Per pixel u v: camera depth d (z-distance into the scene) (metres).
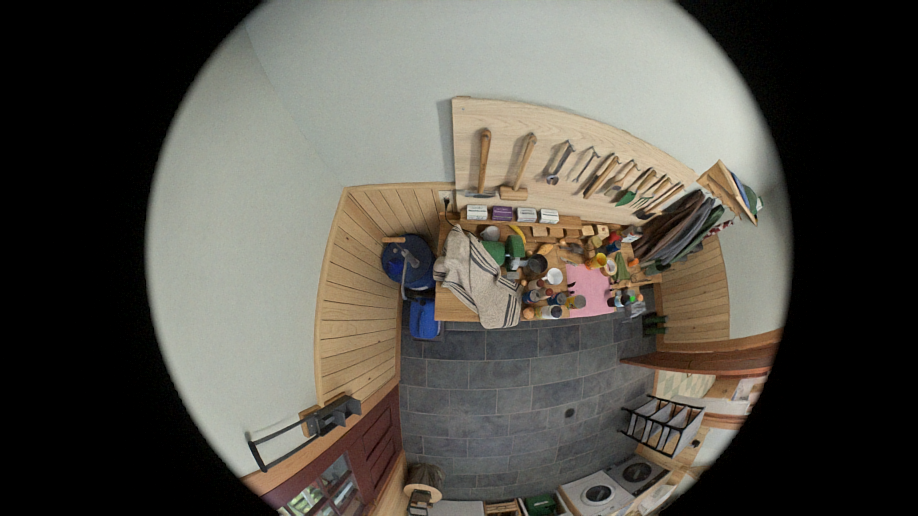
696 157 0.383
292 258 0.502
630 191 0.661
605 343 1.668
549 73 0.333
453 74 0.362
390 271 1.209
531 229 1.083
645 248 1.018
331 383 0.604
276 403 0.274
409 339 1.671
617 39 0.168
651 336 1.659
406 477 1.020
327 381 0.581
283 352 0.394
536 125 0.468
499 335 1.712
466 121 0.473
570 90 0.368
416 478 0.921
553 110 0.409
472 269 0.837
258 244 0.345
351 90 0.360
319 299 0.626
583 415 1.386
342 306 0.807
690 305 1.193
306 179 0.537
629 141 0.437
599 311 0.928
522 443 1.303
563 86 0.361
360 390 0.835
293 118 0.377
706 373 0.443
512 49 0.284
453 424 1.391
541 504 0.739
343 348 0.765
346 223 0.850
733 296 0.573
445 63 0.329
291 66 0.201
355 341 0.891
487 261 0.831
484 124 0.482
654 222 0.929
